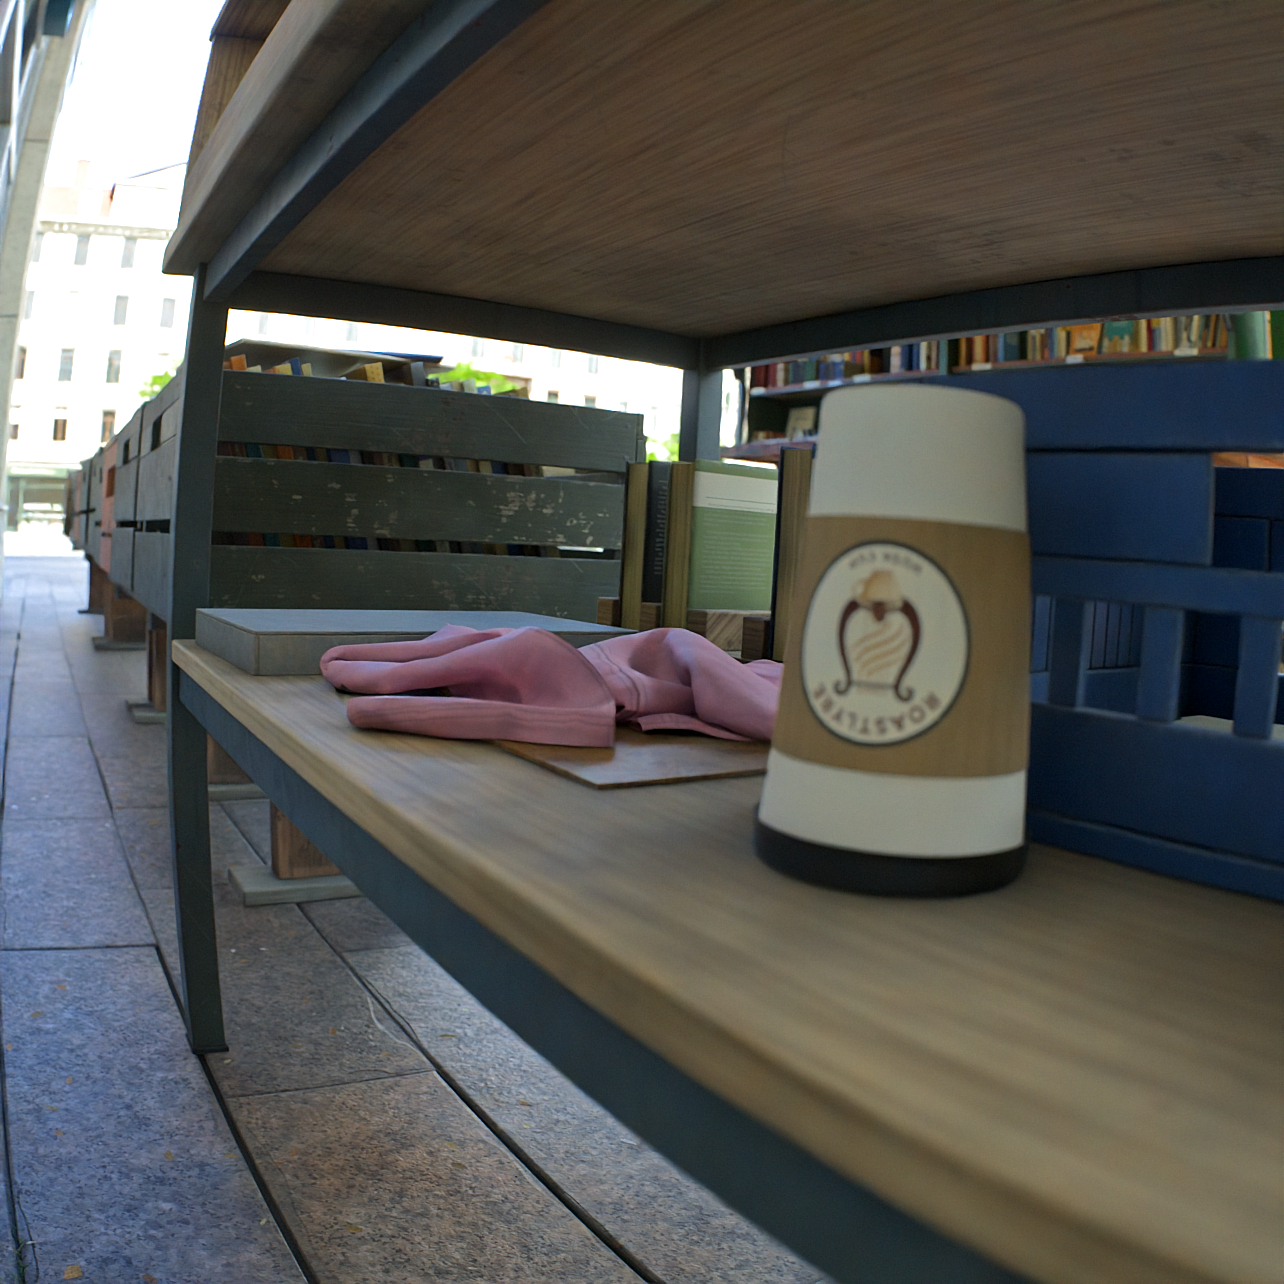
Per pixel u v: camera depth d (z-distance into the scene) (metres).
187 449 0.846
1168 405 0.312
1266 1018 0.195
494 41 0.371
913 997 0.222
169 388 1.079
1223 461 3.920
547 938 0.272
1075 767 0.344
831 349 0.983
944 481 0.296
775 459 6.017
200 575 0.864
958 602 0.295
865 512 0.305
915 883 0.292
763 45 0.432
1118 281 0.710
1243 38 0.333
